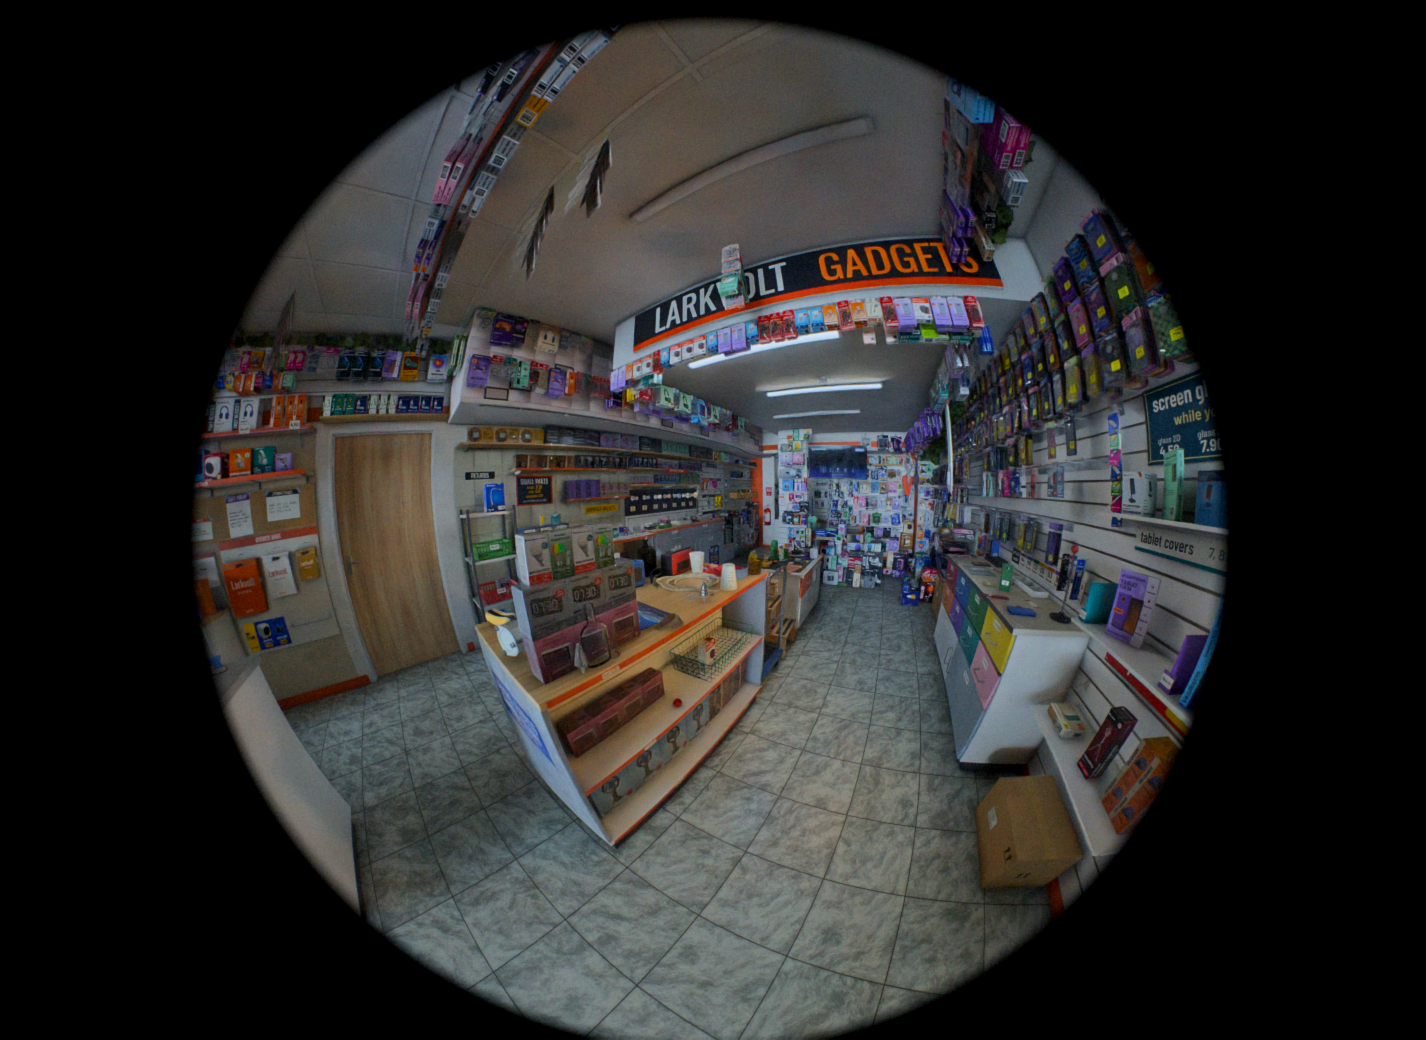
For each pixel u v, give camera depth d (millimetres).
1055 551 745
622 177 611
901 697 1510
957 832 491
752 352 1920
